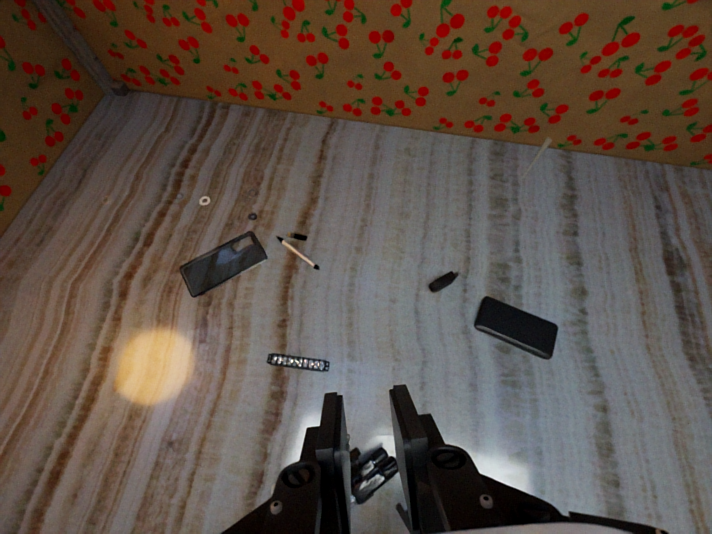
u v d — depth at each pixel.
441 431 0.549
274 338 0.615
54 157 0.790
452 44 0.631
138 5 0.683
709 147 0.718
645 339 0.608
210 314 0.635
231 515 0.504
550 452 0.535
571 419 0.555
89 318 0.634
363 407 0.565
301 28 0.660
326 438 0.101
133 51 0.786
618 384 0.577
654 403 0.564
